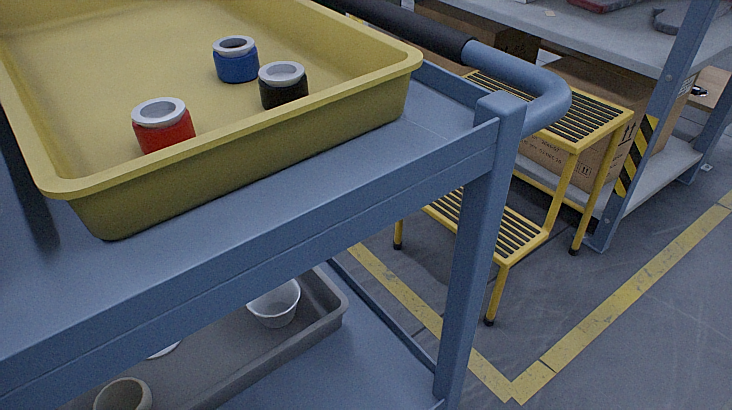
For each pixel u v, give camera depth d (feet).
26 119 0.824
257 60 1.211
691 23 3.193
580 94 3.728
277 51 1.355
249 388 1.856
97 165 0.948
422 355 1.907
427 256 4.591
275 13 1.384
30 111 0.931
